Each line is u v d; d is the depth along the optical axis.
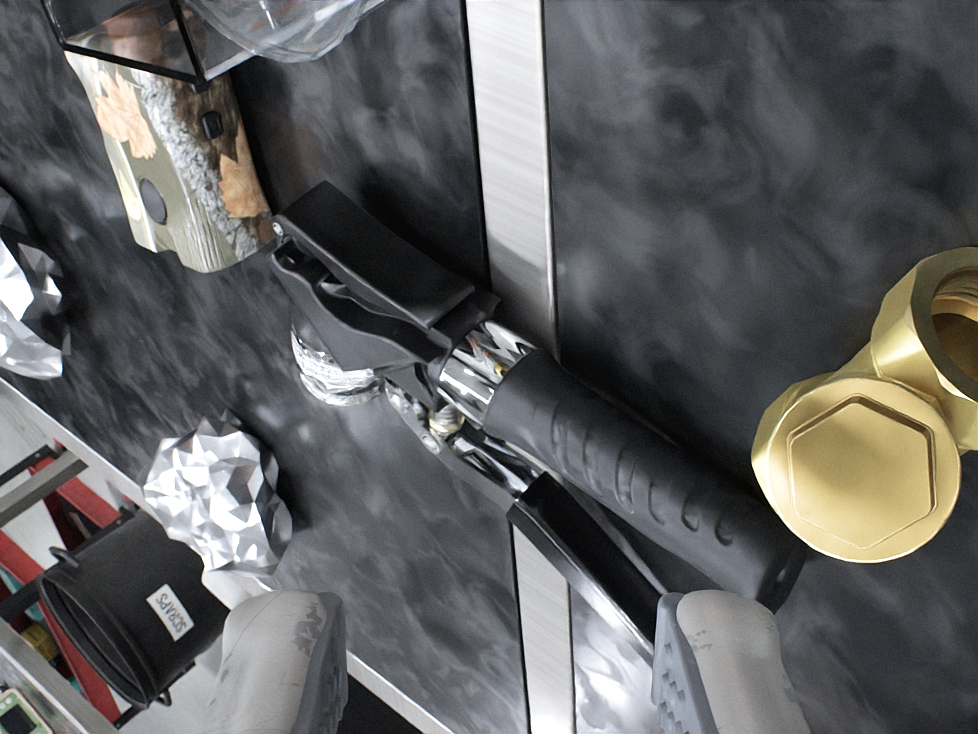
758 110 0.324
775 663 0.139
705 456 0.422
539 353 0.433
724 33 0.318
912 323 0.276
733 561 0.393
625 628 0.475
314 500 0.683
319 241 0.448
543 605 0.565
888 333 0.283
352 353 0.462
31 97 0.641
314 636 0.141
